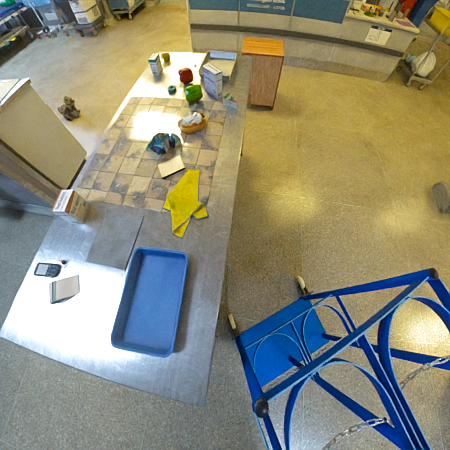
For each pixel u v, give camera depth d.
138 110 0.953
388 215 1.662
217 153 0.811
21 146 1.237
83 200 0.668
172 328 0.523
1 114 1.072
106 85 2.640
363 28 2.180
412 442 0.331
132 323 0.528
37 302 0.549
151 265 0.602
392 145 2.070
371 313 1.308
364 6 2.200
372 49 2.337
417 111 2.396
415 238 1.559
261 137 2.096
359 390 1.107
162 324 0.527
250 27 2.440
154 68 1.071
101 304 0.552
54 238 0.645
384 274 1.429
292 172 1.877
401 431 0.336
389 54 2.341
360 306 1.332
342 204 1.714
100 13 3.653
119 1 3.541
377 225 1.619
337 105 2.380
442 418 1.000
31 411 1.042
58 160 1.566
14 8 3.235
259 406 0.352
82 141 2.115
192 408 1.090
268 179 1.839
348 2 2.000
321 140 2.081
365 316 1.301
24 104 1.207
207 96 0.999
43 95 2.619
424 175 1.879
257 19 2.360
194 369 0.483
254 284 1.415
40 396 1.082
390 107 2.405
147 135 0.867
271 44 1.886
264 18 2.336
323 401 1.092
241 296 1.379
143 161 0.796
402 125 2.240
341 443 0.991
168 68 1.143
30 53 3.422
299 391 0.367
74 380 1.135
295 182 1.823
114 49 3.196
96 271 0.595
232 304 1.355
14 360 1.164
